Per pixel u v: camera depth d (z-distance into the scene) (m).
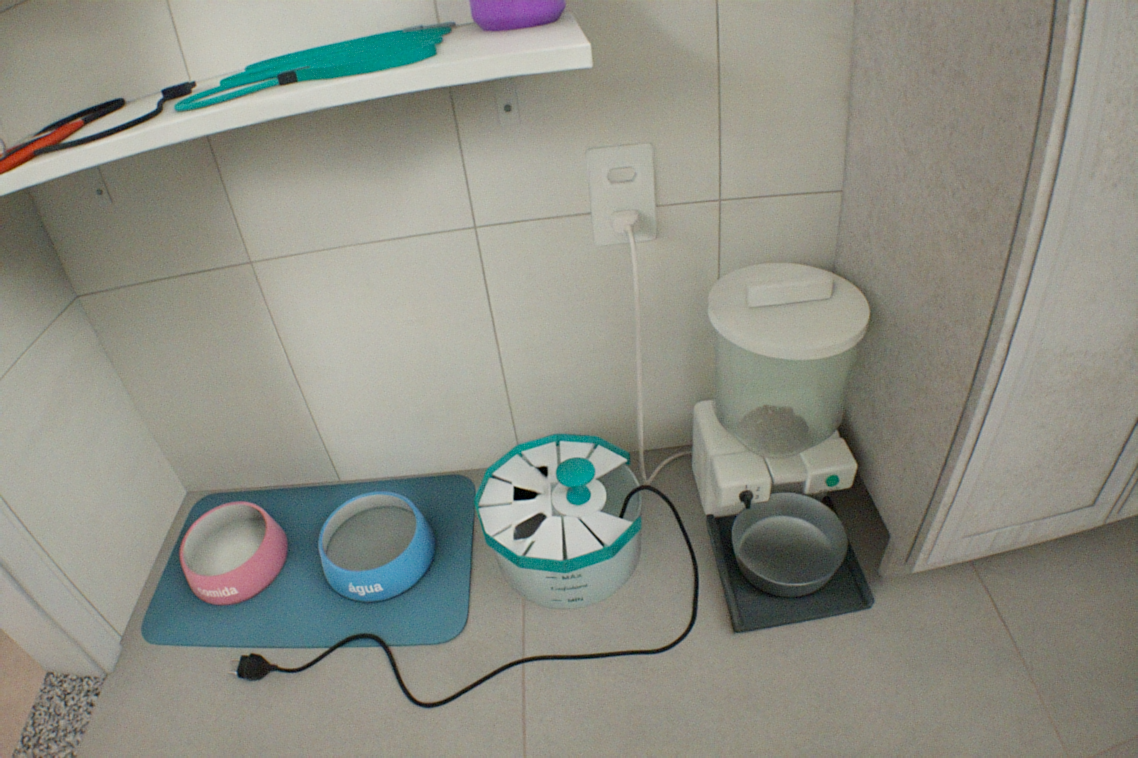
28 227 0.702
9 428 0.646
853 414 0.815
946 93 0.498
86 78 0.631
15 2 0.562
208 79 0.637
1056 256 0.433
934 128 0.529
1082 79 0.350
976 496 0.595
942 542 0.637
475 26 0.606
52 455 0.718
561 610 0.794
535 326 0.869
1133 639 0.604
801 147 0.735
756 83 0.689
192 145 0.695
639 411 0.824
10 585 0.609
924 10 0.499
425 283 0.824
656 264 0.822
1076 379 0.514
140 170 0.706
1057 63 0.352
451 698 0.701
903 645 0.681
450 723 0.681
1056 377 0.511
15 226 0.677
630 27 0.651
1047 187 0.402
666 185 0.760
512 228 0.785
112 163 0.696
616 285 0.838
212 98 0.466
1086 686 0.578
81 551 0.745
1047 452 0.570
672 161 0.743
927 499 0.626
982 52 0.432
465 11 0.634
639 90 0.693
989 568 0.740
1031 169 0.407
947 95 0.497
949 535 0.630
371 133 0.706
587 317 0.864
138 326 0.836
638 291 0.725
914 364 0.636
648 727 0.655
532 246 0.801
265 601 0.834
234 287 0.811
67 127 0.546
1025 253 0.434
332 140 0.708
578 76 0.681
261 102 0.446
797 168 0.750
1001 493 0.601
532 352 0.893
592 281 0.833
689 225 0.792
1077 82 0.352
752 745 0.620
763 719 0.642
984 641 0.660
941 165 0.530
